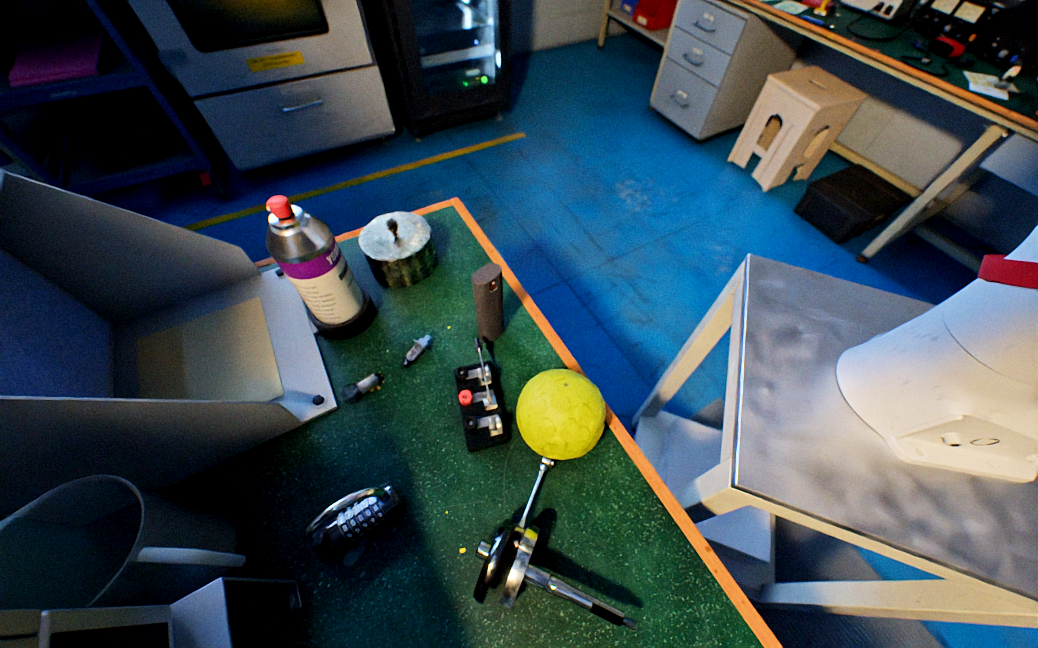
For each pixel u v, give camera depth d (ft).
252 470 1.400
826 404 1.644
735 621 1.219
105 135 5.604
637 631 1.193
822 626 3.280
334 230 5.670
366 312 1.714
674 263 5.627
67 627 0.633
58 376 1.295
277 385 1.564
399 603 1.203
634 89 8.601
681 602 1.240
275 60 5.087
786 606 2.749
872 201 5.873
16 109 5.906
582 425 1.306
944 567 1.377
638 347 4.783
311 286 1.457
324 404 1.527
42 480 1.061
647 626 1.201
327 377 1.599
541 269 5.435
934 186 4.793
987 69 4.444
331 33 5.187
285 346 1.669
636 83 8.769
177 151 5.490
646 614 1.218
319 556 1.191
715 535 2.897
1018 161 4.041
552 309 5.049
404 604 1.203
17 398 0.870
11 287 1.272
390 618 1.182
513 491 1.403
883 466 1.506
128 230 1.471
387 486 1.300
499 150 7.021
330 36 5.204
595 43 9.911
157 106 6.114
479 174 6.592
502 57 6.507
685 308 5.166
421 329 1.775
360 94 5.889
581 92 8.404
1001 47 4.414
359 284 1.781
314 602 1.195
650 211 6.261
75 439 1.021
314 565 1.248
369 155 6.745
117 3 5.680
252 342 1.669
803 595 2.550
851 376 1.656
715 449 3.266
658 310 5.125
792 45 6.709
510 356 1.718
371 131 6.361
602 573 1.274
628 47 9.870
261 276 1.878
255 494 1.356
